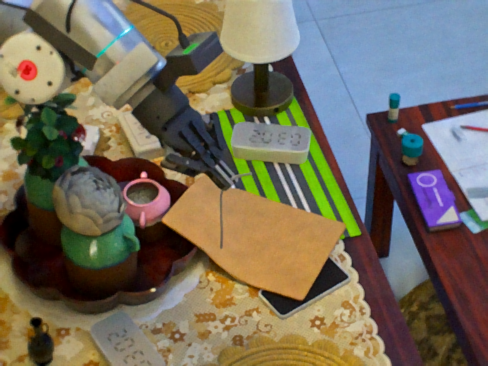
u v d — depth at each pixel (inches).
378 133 118.27
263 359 83.94
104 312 87.03
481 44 156.36
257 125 98.65
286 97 101.79
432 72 152.55
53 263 90.09
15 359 84.46
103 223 82.87
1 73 70.46
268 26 95.61
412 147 113.17
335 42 156.75
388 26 159.01
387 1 162.73
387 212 126.47
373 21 159.75
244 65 106.33
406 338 85.63
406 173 114.44
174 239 91.70
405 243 132.63
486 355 99.75
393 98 117.29
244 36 96.21
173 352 84.83
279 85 102.96
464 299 103.85
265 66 100.55
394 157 115.94
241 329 86.21
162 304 87.76
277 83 103.16
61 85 70.35
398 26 159.00
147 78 69.05
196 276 89.57
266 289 88.10
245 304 87.78
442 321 124.84
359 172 140.27
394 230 133.97
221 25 109.65
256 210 93.81
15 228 91.64
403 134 117.49
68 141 85.65
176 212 89.95
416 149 113.28
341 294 88.38
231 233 91.22
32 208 89.19
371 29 158.58
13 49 69.88
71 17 68.56
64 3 68.48
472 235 108.96
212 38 66.98
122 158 95.23
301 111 102.00
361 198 137.38
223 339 85.60
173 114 69.67
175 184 93.53
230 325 86.46
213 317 86.97
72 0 67.60
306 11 161.29
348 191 95.67
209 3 111.96
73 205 82.22
